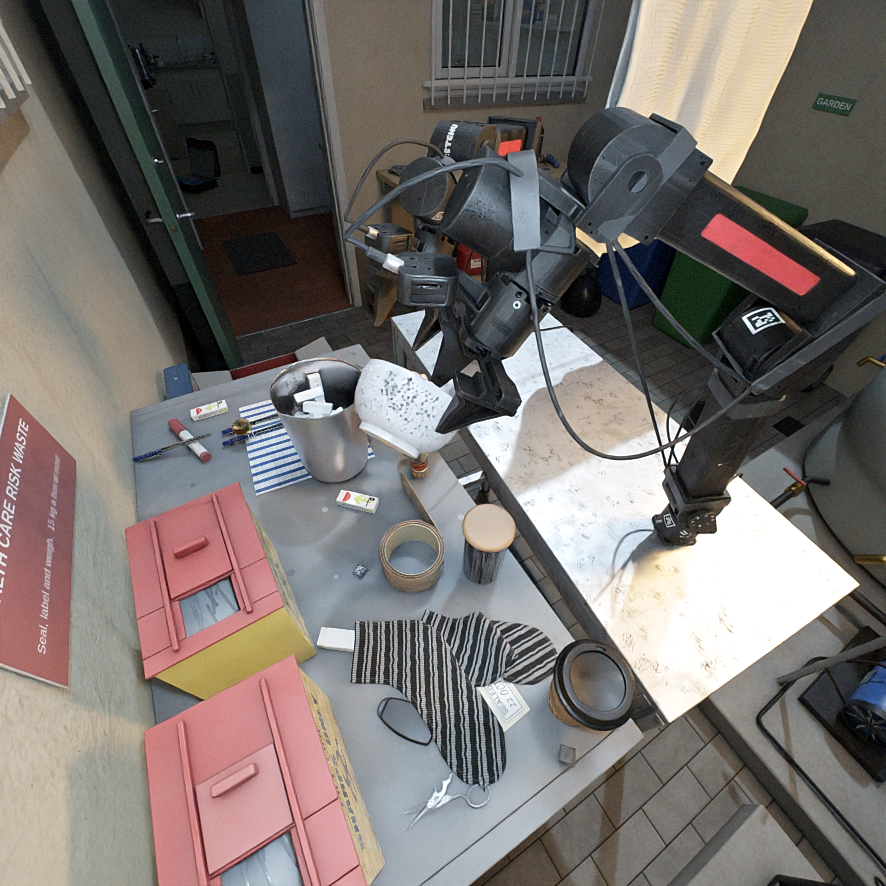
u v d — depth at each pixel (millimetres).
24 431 435
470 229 283
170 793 296
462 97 2421
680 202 270
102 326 854
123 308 1080
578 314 2943
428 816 418
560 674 413
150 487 690
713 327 2631
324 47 1955
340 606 565
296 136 3702
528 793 433
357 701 488
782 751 1164
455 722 472
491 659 511
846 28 1901
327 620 552
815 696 1249
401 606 567
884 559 928
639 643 548
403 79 2220
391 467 733
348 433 620
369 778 439
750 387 373
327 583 587
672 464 589
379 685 501
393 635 538
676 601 588
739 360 402
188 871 268
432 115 2414
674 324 322
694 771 1222
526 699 494
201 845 274
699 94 664
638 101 617
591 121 277
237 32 3385
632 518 682
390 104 2270
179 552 413
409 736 458
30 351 525
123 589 528
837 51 1961
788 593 599
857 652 1048
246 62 3535
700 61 639
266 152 4058
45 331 588
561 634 547
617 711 388
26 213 670
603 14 2495
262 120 3767
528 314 331
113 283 1073
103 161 1604
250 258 3506
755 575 617
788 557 639
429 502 685
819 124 2128
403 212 2723
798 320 356
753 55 678
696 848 1101
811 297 328
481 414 378
